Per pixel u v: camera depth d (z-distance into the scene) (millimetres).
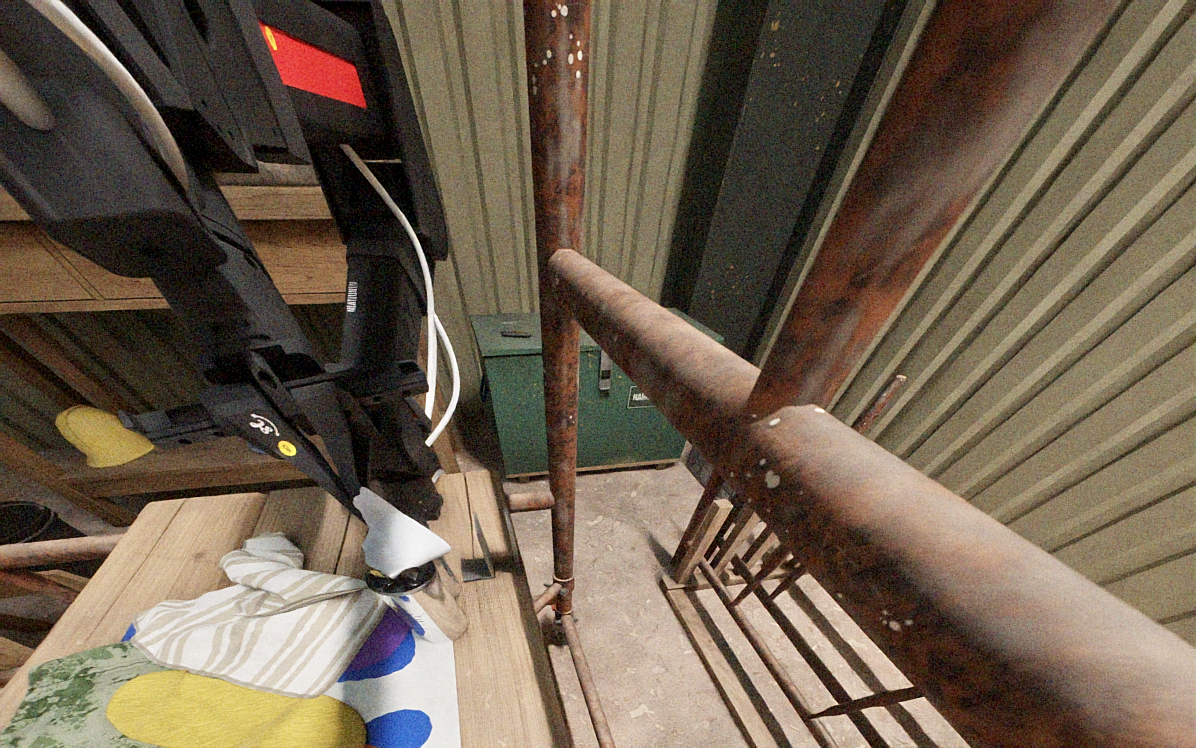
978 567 65
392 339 291
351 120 223
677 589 1136
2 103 89
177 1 130
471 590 342
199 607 315
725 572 1170
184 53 133
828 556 86
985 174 63
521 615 325
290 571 322
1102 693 52
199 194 149
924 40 54
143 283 797
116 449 1184
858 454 84
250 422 174
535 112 208
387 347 289
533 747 253
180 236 119
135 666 280
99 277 777
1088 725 52
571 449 416
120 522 1321
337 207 293
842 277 74
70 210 101
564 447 410
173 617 296
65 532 1029
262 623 284
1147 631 53
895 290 78
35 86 89
